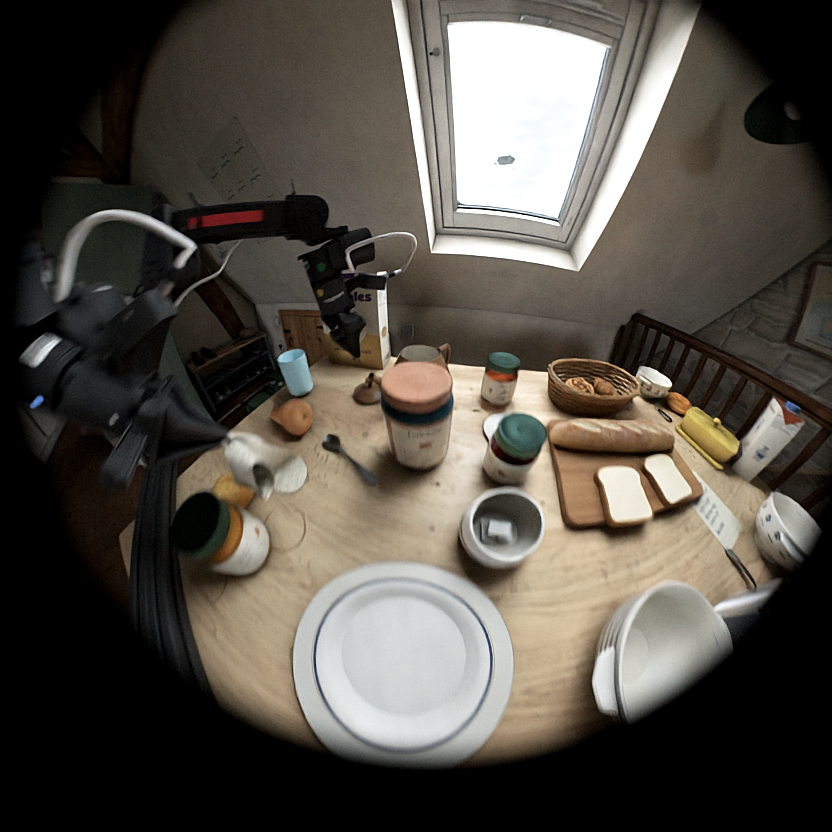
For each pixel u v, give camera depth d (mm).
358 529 145
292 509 142
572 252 746
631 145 197
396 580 87
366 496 192
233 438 106
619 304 802
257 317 1577
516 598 67
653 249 427
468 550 111
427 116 358
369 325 472
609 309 869
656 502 95
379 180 498
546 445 277
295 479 183
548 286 858
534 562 102
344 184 503
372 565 98
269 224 162
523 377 502
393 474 233
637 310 784
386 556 118
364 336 485
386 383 214
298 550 95
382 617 51
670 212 263
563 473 201
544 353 1201
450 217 782
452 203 712
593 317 983
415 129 347
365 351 502
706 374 541
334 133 316
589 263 647
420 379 226
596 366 437
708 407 467
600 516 120
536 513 136
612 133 225
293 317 1460
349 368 513
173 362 481
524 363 1255
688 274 401
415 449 213
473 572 103
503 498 176
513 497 169
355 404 375
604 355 1111
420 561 117
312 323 1439
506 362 368
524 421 223
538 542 97
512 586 81
